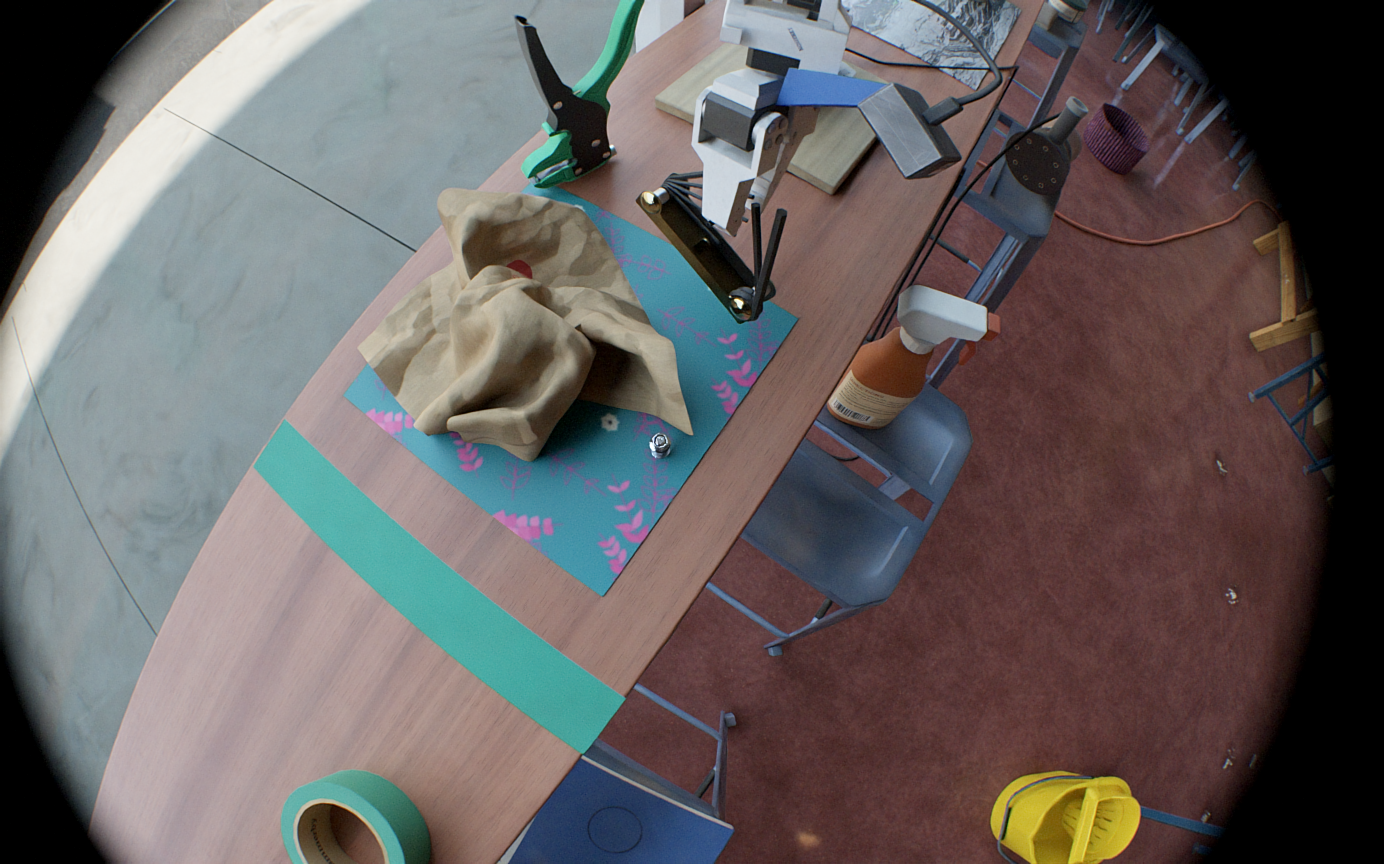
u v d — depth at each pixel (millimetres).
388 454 410
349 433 415
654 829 602
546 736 361
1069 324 1615
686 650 1397
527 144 481
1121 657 1344
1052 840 1177
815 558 696
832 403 713
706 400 415
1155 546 1425
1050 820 1220
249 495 403
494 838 342
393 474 406
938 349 1587
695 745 1338
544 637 378
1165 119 1981
